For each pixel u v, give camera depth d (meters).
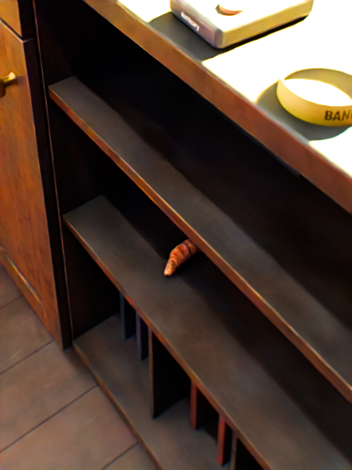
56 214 1.135
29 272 1.347
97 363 1.295
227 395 0.920
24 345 1.449
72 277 1.235
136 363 1.293
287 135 0.535
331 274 0.750
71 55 0.983
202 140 0.898
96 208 1.146
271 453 0.871
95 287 1.287
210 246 0.779
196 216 0.809
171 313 1.005
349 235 0.786
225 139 0.899
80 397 1.369
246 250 0.774
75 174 1.109
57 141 1.051
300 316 0.716
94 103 0.956
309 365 0.947
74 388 1.382
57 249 1.178
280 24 0.623
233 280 0.763
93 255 1.089
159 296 1.025
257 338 0.975
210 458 1.177
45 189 1.091
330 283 0.742
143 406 1.238
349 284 0.741
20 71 0.974
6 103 1.094
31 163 1.083
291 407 0.909
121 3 0.665
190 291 1.030
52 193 1.104
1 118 1.142
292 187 0.838
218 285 1.036
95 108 0.949
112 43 1.015
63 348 1.327
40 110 1.005
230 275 0.765
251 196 0.829
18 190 1.213
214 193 0.833
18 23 0.915
